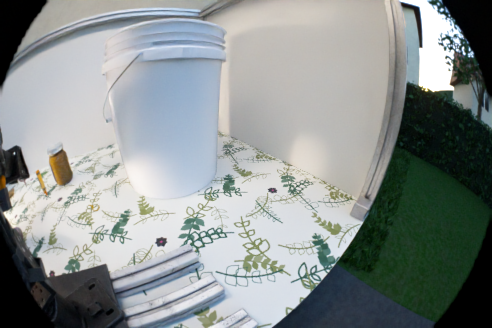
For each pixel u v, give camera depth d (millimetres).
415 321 261
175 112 302
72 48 360
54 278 95
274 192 424
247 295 198
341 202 385
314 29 351
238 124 705
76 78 440
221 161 558
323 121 427
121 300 151
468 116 1143
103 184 401
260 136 627
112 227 277
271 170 518
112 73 246
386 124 270
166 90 276
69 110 468
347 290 713
